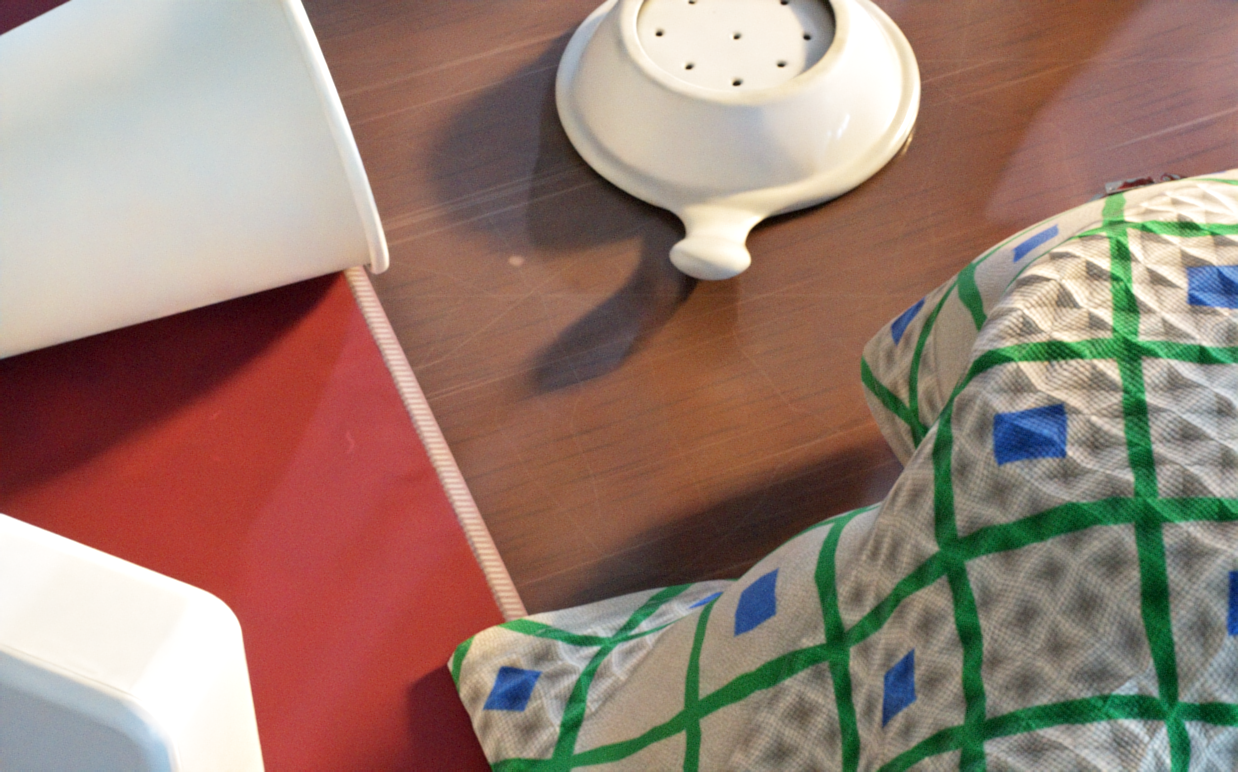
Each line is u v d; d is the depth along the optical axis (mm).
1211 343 462
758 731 477
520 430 578
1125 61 651
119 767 451
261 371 585
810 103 614
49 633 449
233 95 544
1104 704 432
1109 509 443
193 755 454
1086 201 621
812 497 567
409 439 573
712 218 608
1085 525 442
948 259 610
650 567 556
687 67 624
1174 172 627
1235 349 462
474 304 601
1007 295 475
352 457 570
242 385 582
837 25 626
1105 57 651
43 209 544
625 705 510
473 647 533
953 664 447
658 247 612
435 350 592
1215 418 451
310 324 593
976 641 446
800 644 479
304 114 545
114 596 454
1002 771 429
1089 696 433
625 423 579
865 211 619
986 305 503
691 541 560
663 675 505
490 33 656
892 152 626
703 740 485
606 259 609
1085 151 631
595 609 544
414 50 652
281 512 561
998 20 659
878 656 465
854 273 607
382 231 562
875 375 551
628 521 563
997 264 511
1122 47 654
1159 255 478
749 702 481
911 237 614
